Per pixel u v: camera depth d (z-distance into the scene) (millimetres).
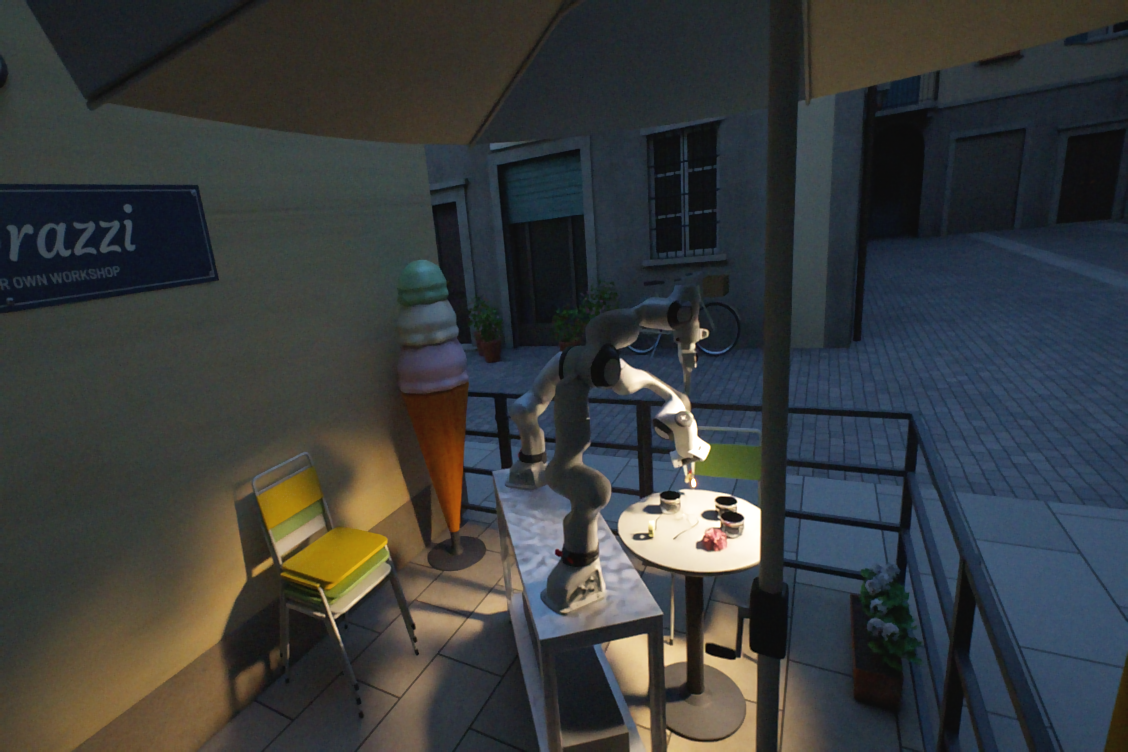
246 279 2553
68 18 645
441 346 3193
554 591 1731
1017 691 1094
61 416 1950
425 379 3175
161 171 2209
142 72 938
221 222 2436
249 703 2650
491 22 1298
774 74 941
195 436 2373
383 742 2353
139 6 718
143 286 2166
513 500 2451
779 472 1107
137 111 2124
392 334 3436
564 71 1632
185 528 2351
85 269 1994
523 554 2036
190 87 1038
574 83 1686
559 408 1629
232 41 985
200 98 1075
